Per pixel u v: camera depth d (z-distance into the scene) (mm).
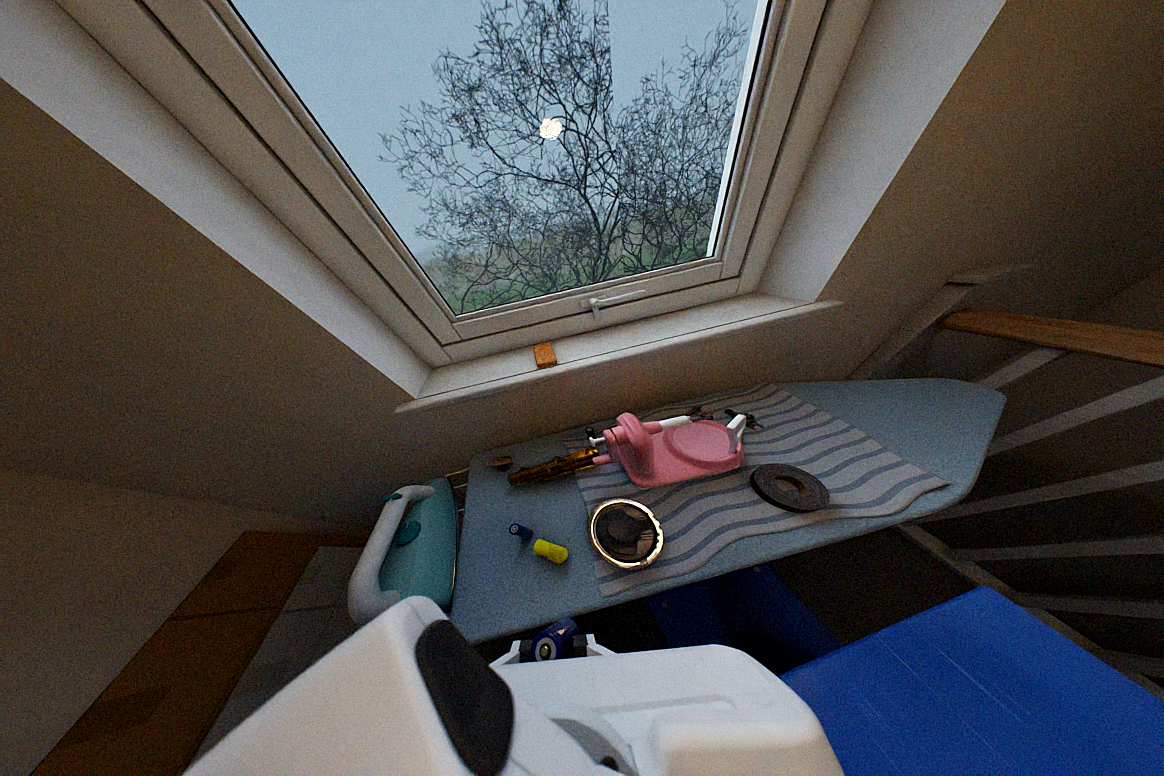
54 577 397
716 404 560
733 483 401
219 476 521
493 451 568
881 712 224
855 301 528
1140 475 448
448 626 63
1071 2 249
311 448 516
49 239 224
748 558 317
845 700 233
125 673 414
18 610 366
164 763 405
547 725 54
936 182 363
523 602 322
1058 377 914
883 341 683
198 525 555
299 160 306
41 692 359
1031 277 600
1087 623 1084
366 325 422
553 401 570
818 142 400
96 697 390
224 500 591
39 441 373
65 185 204
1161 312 725
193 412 391
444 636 59
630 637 776
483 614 319
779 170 421
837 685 240
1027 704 215
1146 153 402
